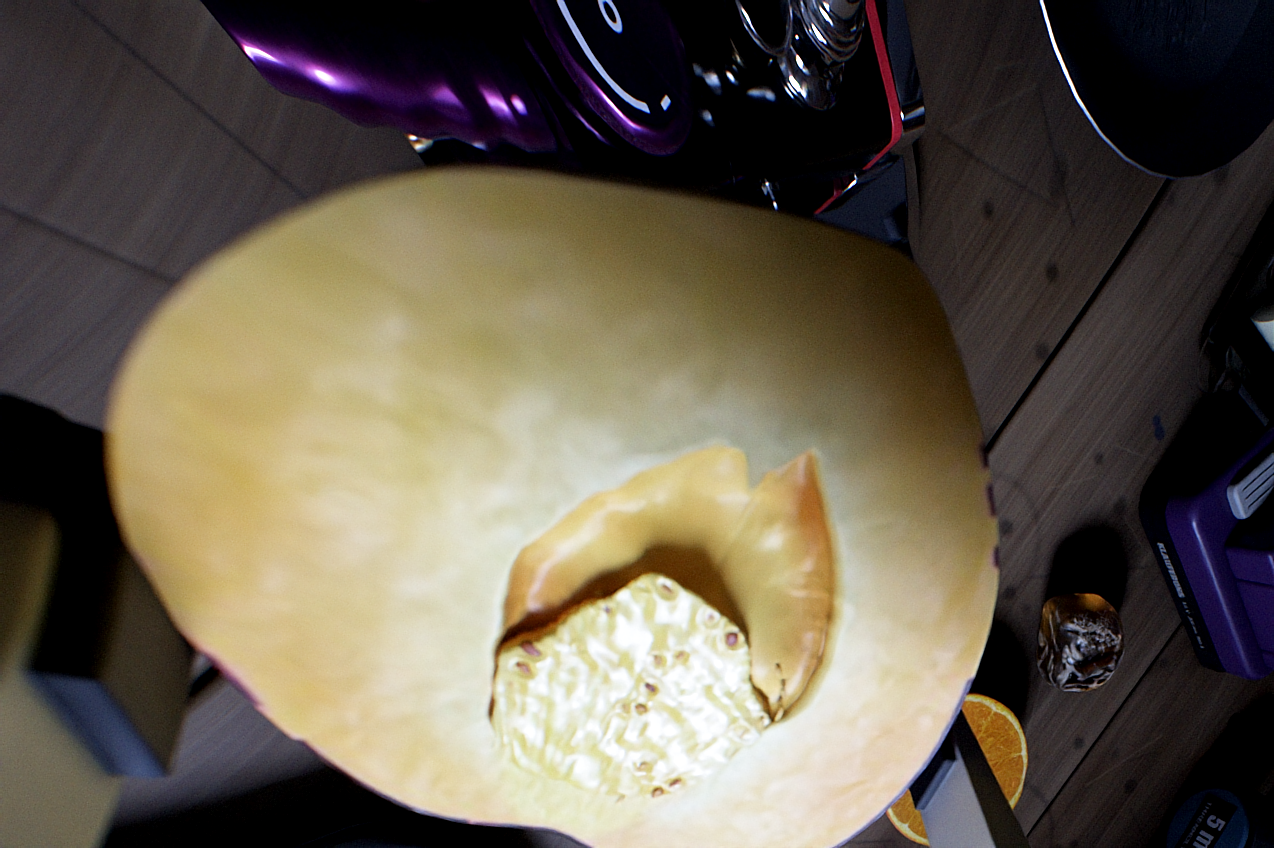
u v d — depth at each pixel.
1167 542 0.371
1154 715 0.432
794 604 0.108
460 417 0.083
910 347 0.085
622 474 0.089
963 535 0.101
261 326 0.079
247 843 0.270
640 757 0.117
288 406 0.082
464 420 0.083
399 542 0.091
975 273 0.305
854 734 0.121
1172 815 0.461
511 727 0.109
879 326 0.083
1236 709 0.461
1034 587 0.367
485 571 0.094
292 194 0.234
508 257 0.076
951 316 0.307
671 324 0.080
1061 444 0.347
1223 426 0.375
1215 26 0.309
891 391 0.087
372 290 0.077
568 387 0.082
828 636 0.109
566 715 0.109
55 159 0.227
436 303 0.078
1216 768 0.451
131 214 0.230
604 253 0.076
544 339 0.080
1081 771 0.422
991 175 0.297
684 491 0.097
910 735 0.123
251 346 0.080
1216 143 0.307
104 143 0.227
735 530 0.102
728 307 0.080
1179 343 0.356
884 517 0.097
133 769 0.089
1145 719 0.430
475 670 0.103
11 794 0.078
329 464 0.085
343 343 0.079
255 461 0.085
